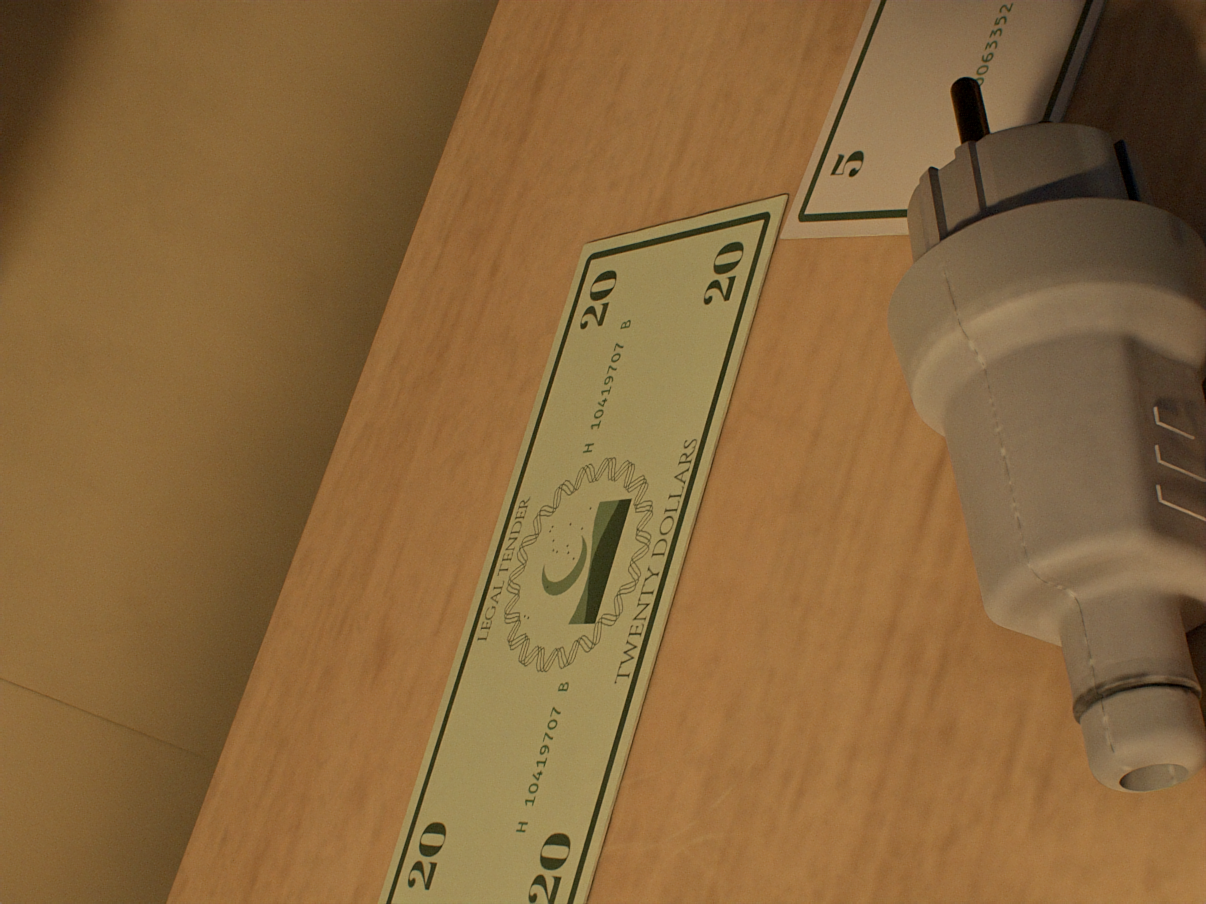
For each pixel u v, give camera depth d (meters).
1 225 0.526
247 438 0.565
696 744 0.405
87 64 0.539
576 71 0.538
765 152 0.464
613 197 0.502
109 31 0.543
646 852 0.403
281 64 0.571
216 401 0.560
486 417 0.506
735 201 0.465
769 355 0.435
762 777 0.388
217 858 0.518
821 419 0.415
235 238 0.563
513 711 0.450
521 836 0.432
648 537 0.439
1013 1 0.420
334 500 0.544
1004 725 0.350
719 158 0.476
